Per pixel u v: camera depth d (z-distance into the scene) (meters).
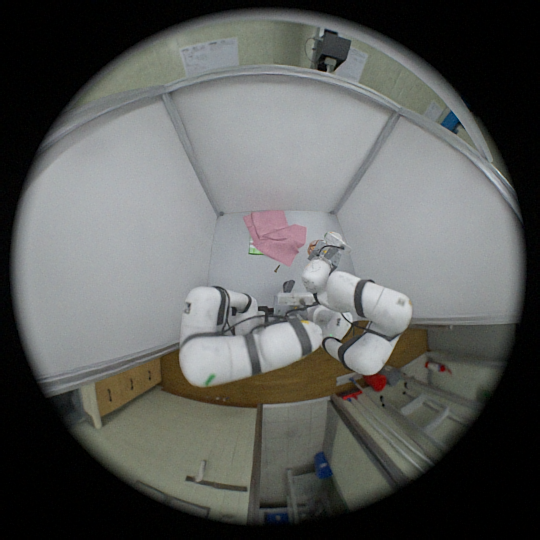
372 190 0.515
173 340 0.359
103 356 0.114
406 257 0.379
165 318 0.343
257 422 0.706
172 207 0.395
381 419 0.457
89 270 0.120
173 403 0.752
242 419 0.735
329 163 0.536
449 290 0.194
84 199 0.094
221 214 0.894
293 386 1.052
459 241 0.157
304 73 0.158
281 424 0.864
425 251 0.288
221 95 0.228
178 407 0.722
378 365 0.152
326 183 0.675
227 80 0.181
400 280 0.414
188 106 0.236
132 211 0.222
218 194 0.732
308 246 0.828
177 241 0.444
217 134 0.378
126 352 0.172
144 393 0.723
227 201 0.805
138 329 0.227
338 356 0.238
